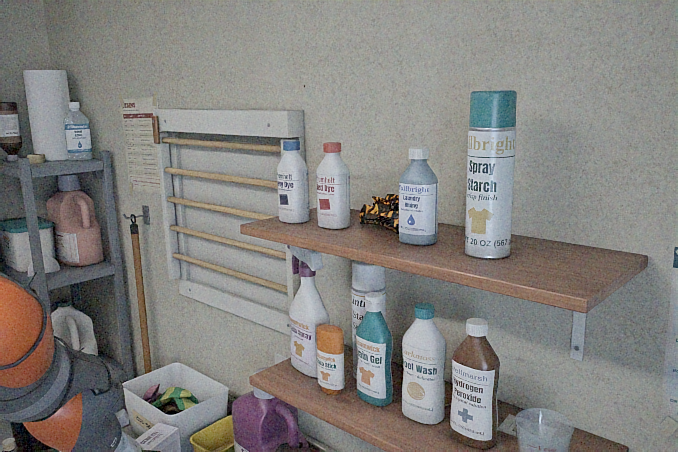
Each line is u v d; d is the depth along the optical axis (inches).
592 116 34.28
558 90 35.33
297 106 50.50
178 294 69.64
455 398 36.77
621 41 32.52
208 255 63.37
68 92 75.00
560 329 38.02
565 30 34.42
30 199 66.95
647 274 33.82
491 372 35.00
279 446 51.96
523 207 38.21
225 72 56.22
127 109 69.72
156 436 55.88
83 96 76.75
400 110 43.35
